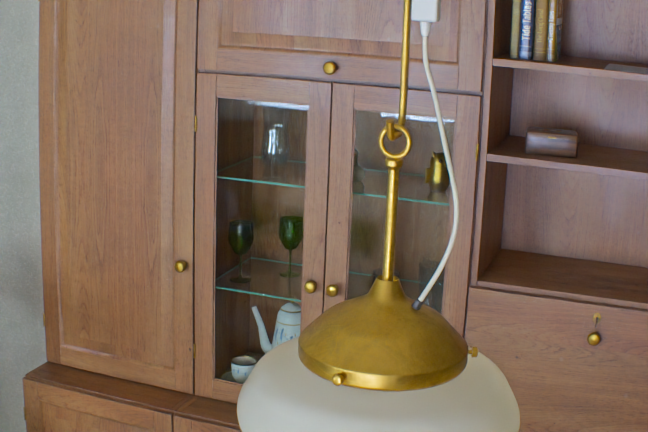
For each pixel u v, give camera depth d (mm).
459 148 2557
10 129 3534
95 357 3115
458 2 2484
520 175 2883
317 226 2745
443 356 971
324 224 2736
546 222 2884
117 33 2842
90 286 3063
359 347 962
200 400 2982
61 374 3106
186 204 2876
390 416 920
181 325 2970
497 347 2631
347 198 2697
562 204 2855
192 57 2771
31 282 3644
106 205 2978
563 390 2589
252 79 2721
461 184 2576
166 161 2876
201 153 2824
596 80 2743
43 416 3081
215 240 2872
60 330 3145
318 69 2648
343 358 961
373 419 917
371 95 2611
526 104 2832
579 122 2787
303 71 2664
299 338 1027
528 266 2777
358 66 2607
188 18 2750
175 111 2827
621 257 2823
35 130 3493
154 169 2891
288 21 2650
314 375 982
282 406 954
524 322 2590
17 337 3728
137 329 3033
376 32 2571
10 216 3616
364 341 964
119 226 2977
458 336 1017
